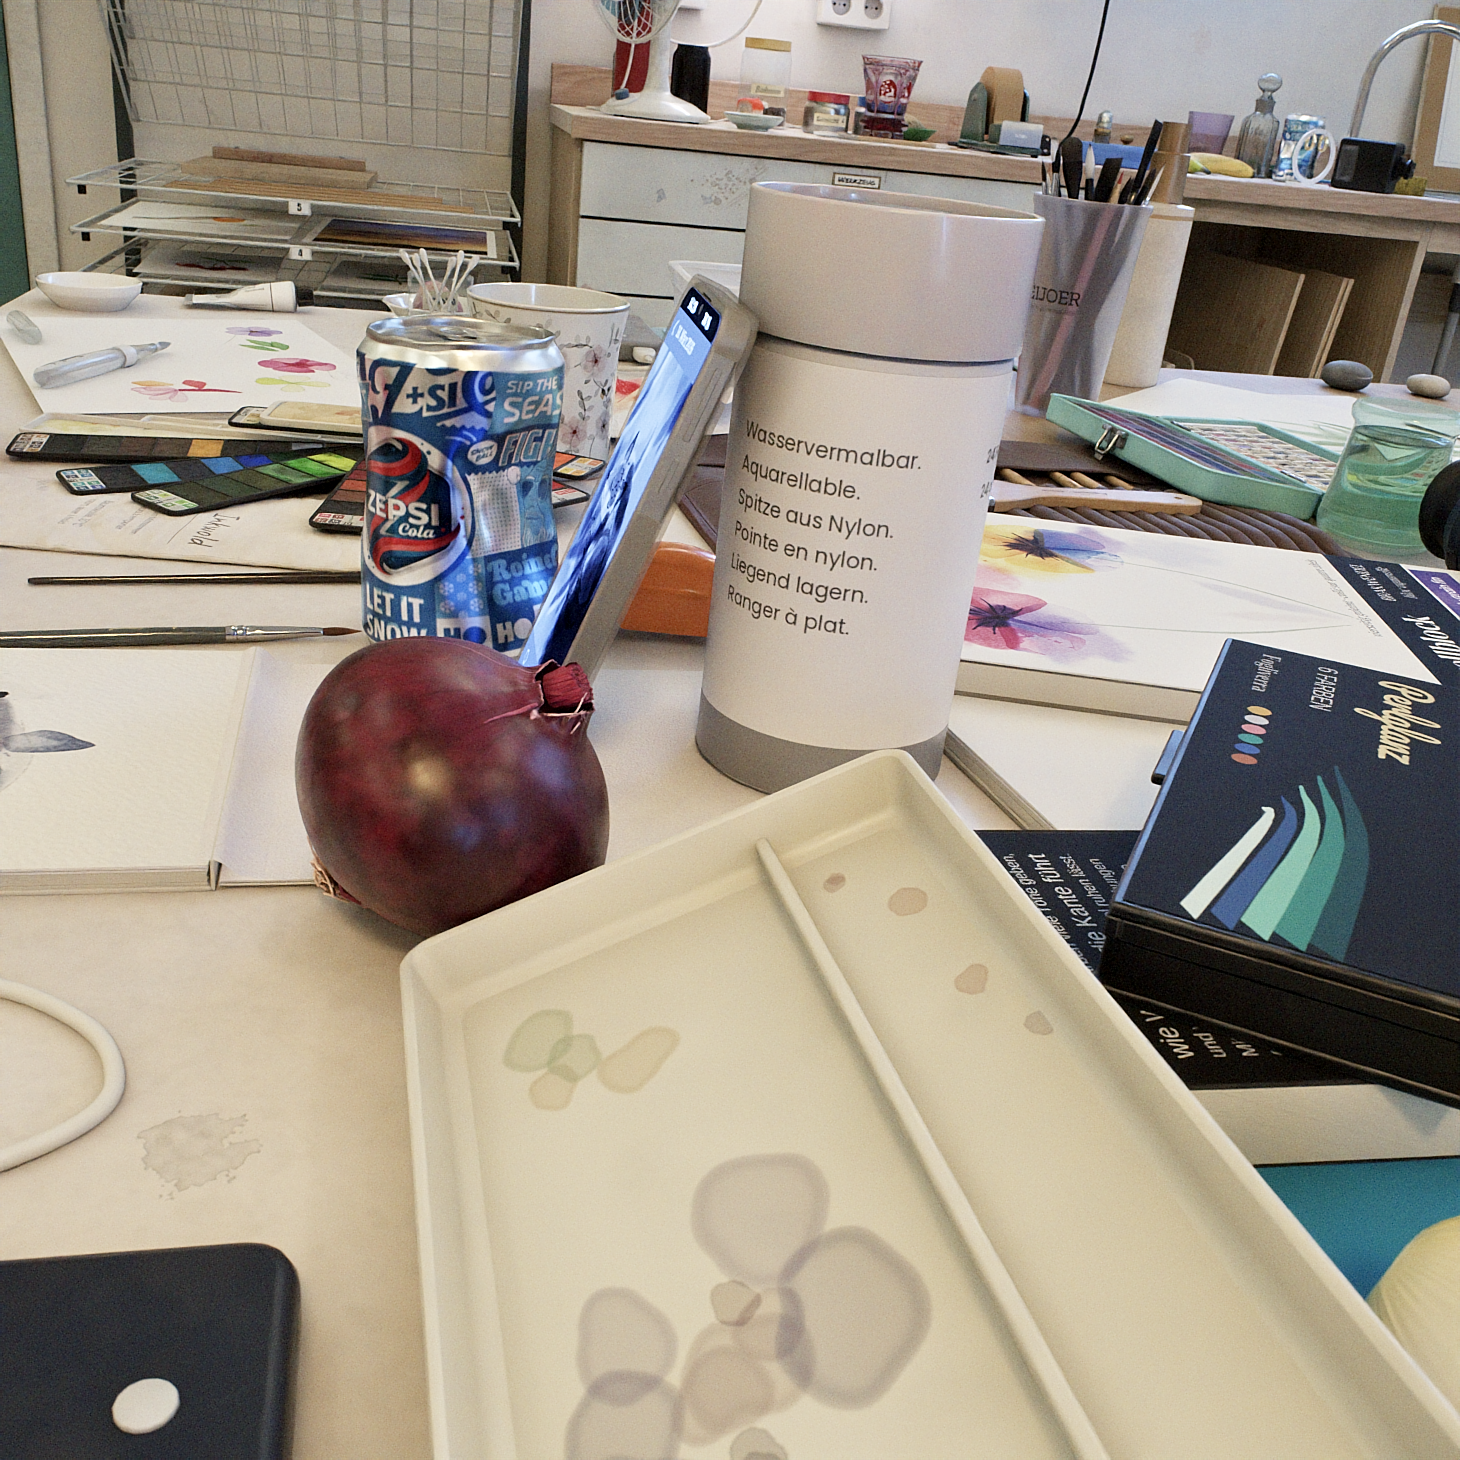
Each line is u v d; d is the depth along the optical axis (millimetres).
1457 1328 188
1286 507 830
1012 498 753
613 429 846
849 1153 248
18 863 355
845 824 330
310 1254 259
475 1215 264
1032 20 2790
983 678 509
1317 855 296
